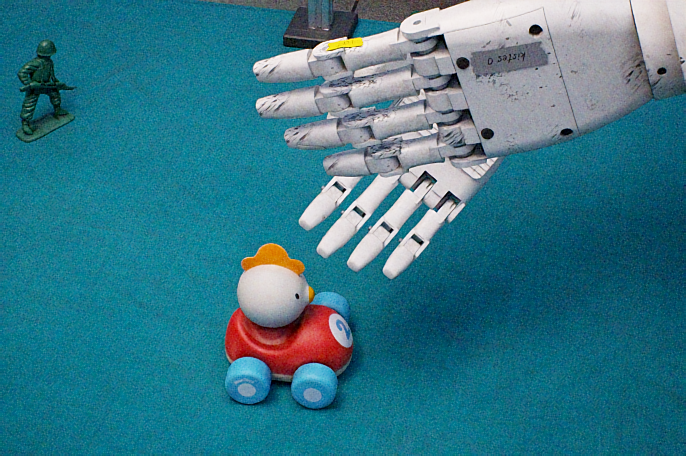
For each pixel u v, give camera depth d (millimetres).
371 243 861
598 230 1059
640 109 1198
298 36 1276
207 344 954
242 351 910
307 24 1295
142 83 1232
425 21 602
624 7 582
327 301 945
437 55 605
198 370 933
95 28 1312
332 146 650
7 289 1001
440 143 642
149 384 922
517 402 908
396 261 857
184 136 1163
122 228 1060
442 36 603
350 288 1002
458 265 1024
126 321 973
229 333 918
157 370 933
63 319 975
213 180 1111
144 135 1164
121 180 1111
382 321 973
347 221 865
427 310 983
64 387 919
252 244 1044
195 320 974
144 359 941
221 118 1186
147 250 1038
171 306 986
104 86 1228
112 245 1043
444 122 633
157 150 1146
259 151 1145
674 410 903
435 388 919
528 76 601
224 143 1155
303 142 654
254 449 874
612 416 898
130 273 1016
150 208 1081
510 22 587
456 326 969
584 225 1064
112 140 1158
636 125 1178
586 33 584
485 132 625
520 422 894
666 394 915
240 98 1212
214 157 1138
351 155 657
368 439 881
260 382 891
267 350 906
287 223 1065
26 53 1274
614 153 1143
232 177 1115
